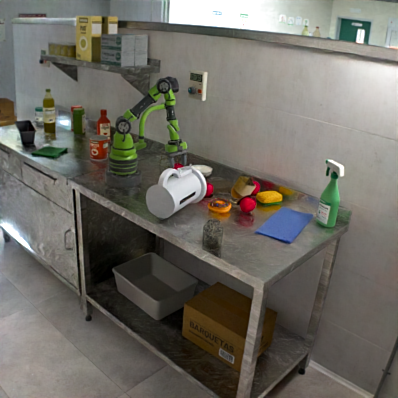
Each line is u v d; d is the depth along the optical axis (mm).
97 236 2353
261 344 1958
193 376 1845
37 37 3292
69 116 3117
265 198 1910
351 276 1927
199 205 1881
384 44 10723
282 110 1954
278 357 1983
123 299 2320
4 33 5337
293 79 1870
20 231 2850
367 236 1822
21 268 2860
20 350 2157
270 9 9377
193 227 1685
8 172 2666
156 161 2387
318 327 2037
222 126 2226
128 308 2252
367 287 1882
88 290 2342
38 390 1928
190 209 1837
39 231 2569
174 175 1744
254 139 2108
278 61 1896
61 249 2415
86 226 2188
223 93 2163
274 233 1672
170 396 1974
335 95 1754
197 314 1965
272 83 1950
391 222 1728
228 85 2127
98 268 2436
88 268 2291
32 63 3447
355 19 11225
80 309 2519
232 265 1449
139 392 1982
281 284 2229
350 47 1642
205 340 1978
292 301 2207
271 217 1803
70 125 3011
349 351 2034
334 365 2119
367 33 11141
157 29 2348
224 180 2114
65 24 2959
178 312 2252
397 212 1699
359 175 1776
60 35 3051
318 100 1815
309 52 1780
